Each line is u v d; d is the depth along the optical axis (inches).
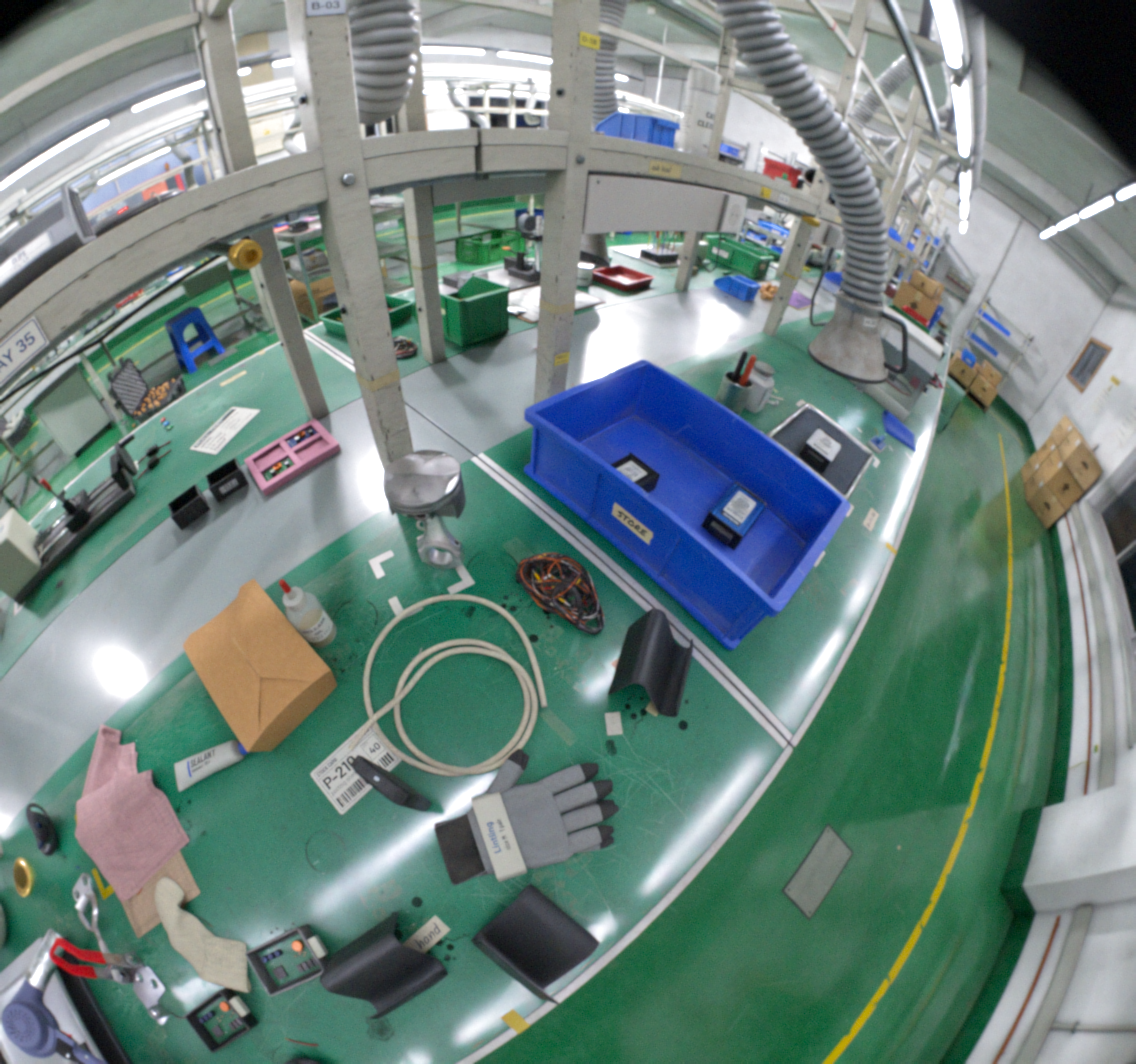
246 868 16.10
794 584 17.59
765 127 124.40
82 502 24.75
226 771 18.19
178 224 6.75
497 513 25.42
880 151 34.91
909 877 38.82
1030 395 108.53
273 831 17.04
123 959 11.87
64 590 23.24
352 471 27.35
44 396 63.32
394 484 17.38
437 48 72.21
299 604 18.28
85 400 74.14
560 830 16.93
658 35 70.76
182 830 16.49
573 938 14.31
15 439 94.86
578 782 17.99
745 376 27.03
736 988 35.46
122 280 6.80
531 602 22.65
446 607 22.47
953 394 80.47
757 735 19.30
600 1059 32.39
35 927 11.80
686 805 17.89
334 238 10.82
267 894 15.63
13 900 12.13
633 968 37.85
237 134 9.98
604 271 45.88
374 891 16.11
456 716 19.87
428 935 15.29
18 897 12.37
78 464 80.84
